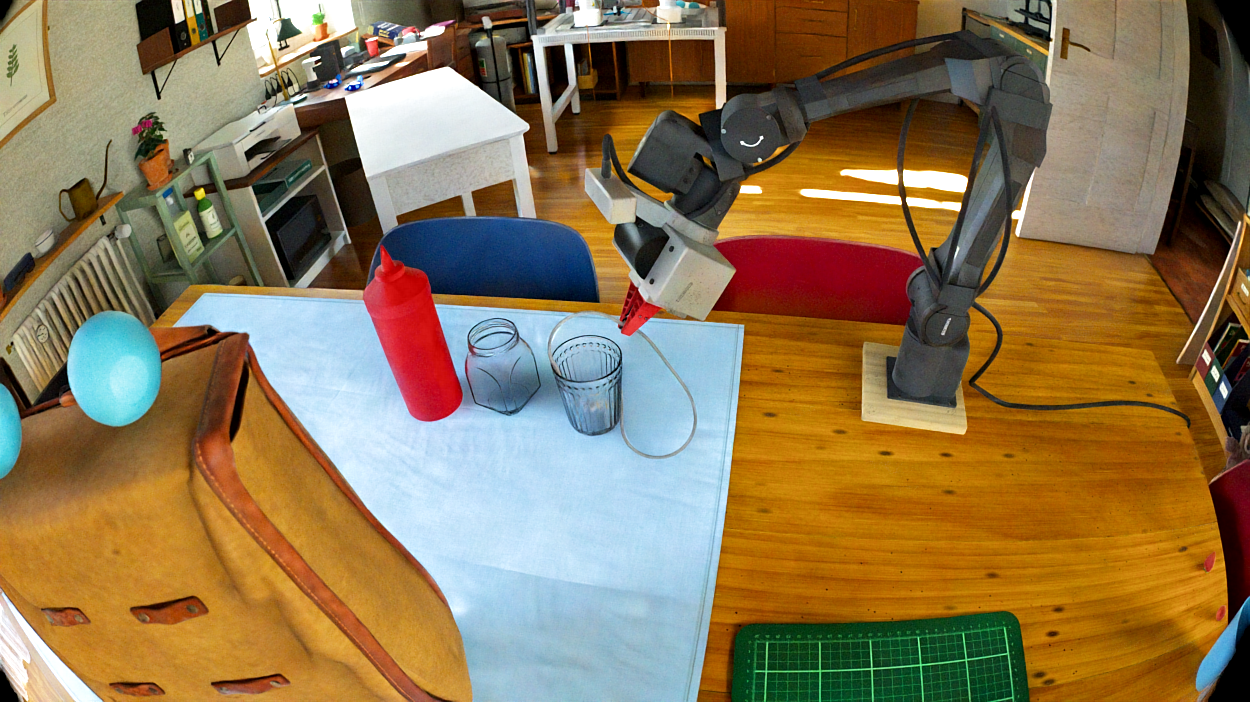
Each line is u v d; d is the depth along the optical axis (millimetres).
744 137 531
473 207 2685
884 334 818
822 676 464
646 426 725
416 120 1725
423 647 379
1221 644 252
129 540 215
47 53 1099
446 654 417
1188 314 1861
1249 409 1207
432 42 2582
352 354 879
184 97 2004
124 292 1828
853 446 670
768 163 558
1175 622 376
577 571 580
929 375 669
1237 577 419
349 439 741
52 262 1415
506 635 528
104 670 246
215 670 273
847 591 531
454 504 654
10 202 1135
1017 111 437
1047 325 1918
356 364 860
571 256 1066
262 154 2148
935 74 459
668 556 585
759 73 3777
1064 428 639
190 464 227
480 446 720
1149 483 538
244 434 259
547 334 876
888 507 599
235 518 239
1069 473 585
